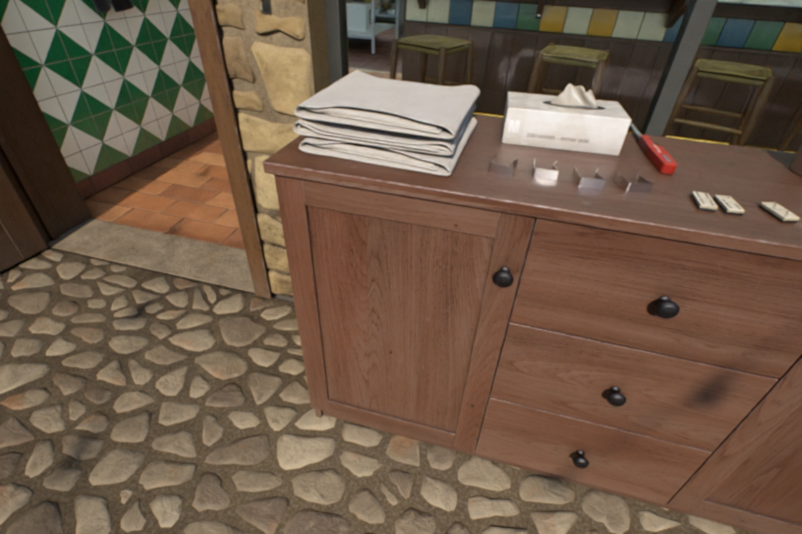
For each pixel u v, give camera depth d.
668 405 0.814
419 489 1.077
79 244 1.857
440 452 1.152
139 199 2.200
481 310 0.800
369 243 0.788
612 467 0.968
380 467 1.119
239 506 1.025
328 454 1.138
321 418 1.220
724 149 0.865
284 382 1.324
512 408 0.941
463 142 0.797
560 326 0.772
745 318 0.666
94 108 2.132
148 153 2.505
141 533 0.972
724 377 0.741
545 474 1.109
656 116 1.024
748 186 0.722
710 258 0.625
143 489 1.049
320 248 0.827
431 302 0.832
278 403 1.262
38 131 1.735
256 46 1.091
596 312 0.733
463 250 0.741
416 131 0.683
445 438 1.078
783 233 0.598
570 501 1.068
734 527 1.035
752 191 0.707
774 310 0.645
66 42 1.944
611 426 0.890
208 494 1.042
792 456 0.816
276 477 1.085
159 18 2.402
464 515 1.032
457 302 0.814
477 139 0.852
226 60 1.130
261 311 1.576
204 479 1.072
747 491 0.907
